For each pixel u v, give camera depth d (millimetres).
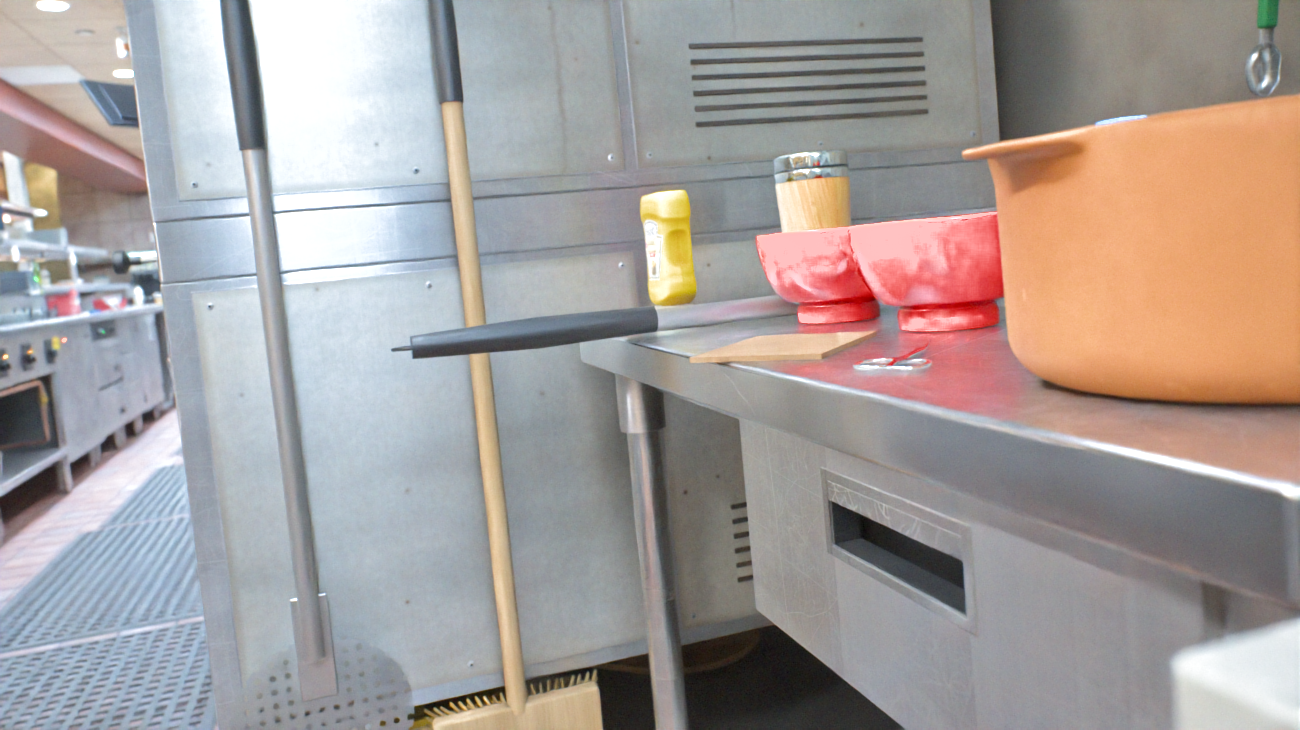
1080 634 403
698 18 1250
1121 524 347
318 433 1126
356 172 1129
